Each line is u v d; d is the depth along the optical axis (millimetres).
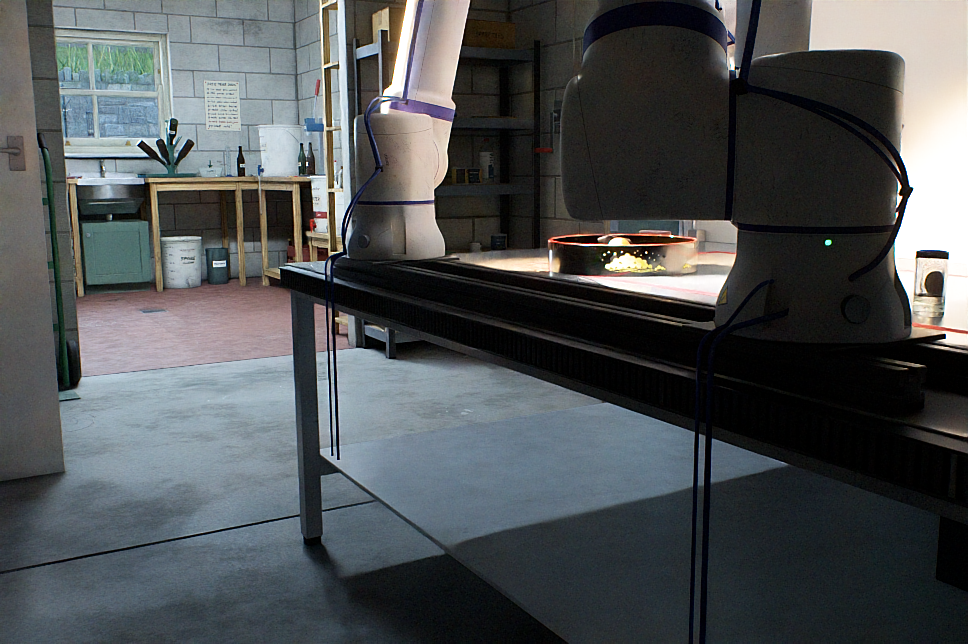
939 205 2163
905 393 830
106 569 2223
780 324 942
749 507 1937
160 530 2462
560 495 2019
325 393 3975
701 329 1014
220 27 7995
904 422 809
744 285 963
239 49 8097
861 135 883
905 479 782
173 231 8034
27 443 2865
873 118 896
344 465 2240
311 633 1905
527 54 4841
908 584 1572
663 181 948
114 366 4570
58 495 2738
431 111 1969
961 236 2123
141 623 1954
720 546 1738
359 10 4757
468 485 2089
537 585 1582
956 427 787
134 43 7821
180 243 7587
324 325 5738
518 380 4187
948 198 2142
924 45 2160
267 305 6627
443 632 1905
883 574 1611
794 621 1447
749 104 919
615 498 1997
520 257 2367
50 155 4153
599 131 948
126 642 1875
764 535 1788
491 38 4779
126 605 2036
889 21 2234
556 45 4807
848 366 868
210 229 8189
